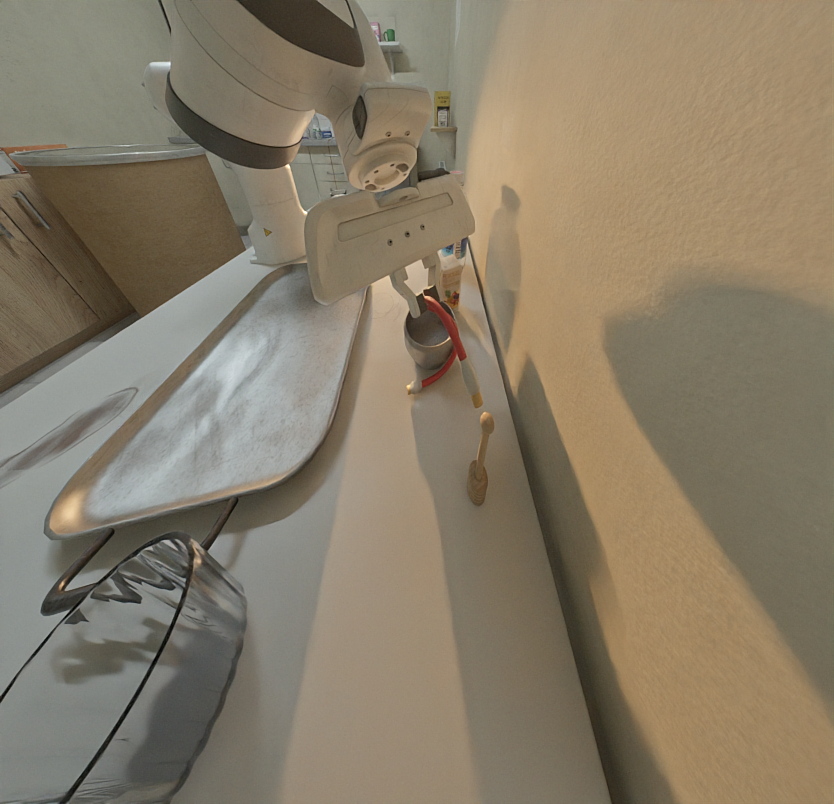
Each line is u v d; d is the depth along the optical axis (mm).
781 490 70
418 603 166
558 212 183
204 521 201
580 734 135
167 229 1156
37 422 272
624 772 129
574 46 166
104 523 200
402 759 130
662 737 107
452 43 1514
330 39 158
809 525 65
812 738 66
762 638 75
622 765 130
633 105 117
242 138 185
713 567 86
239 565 182
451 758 130
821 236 62
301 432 249
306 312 401
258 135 186
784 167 68
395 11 1921
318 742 134
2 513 213
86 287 1220
